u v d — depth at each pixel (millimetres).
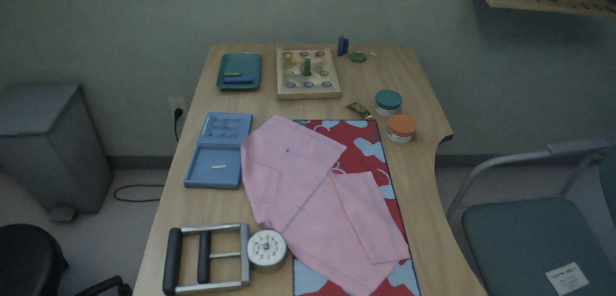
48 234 1030
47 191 1472
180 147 901
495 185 1817
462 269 681
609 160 1028
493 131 1727
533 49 1402
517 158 1062
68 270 1404
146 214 1629
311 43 1361
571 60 1441
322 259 688
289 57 1125
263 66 1185
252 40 1343
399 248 703
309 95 1049
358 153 903
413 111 1034
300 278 661
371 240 715
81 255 1458
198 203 778
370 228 734
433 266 686
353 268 676
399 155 903
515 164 1906
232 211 766
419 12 1285
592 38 1364
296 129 958
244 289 643
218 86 1069
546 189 1803
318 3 1251
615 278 967
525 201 1172
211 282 650
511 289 953
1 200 1635
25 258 942
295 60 1168
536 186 1817
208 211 764
